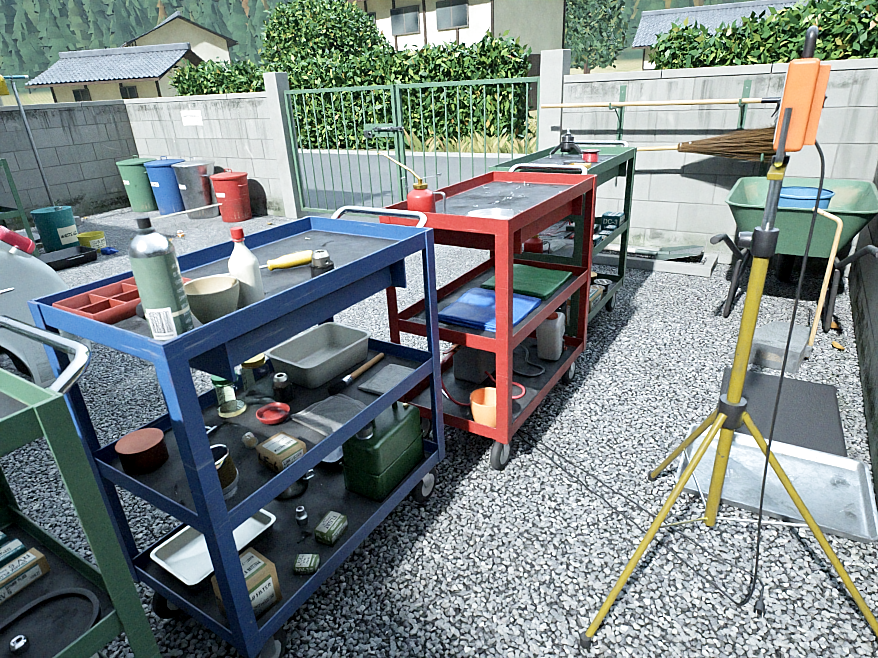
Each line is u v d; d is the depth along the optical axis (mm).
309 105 13074
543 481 1800
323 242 1481
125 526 1290
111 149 6457
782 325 2575
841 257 3318
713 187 3543
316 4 17163
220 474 1060
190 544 1400
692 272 3493
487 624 1331
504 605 1378
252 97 5369
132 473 1174
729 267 3621
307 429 1302
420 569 1497
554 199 1707
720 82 3316
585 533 1581
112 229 5615
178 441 915
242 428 1320
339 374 1544
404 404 1600
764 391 2211
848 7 7761
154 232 835
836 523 1560
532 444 1980
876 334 2134
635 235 3916
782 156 912
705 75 3337
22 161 5738
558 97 3819
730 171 3460
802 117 887
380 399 1345
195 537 1418
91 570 905
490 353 2089
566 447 1952
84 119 6160
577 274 2196
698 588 1401
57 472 1966
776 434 1950
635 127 3657
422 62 11080
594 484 1771
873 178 3105
